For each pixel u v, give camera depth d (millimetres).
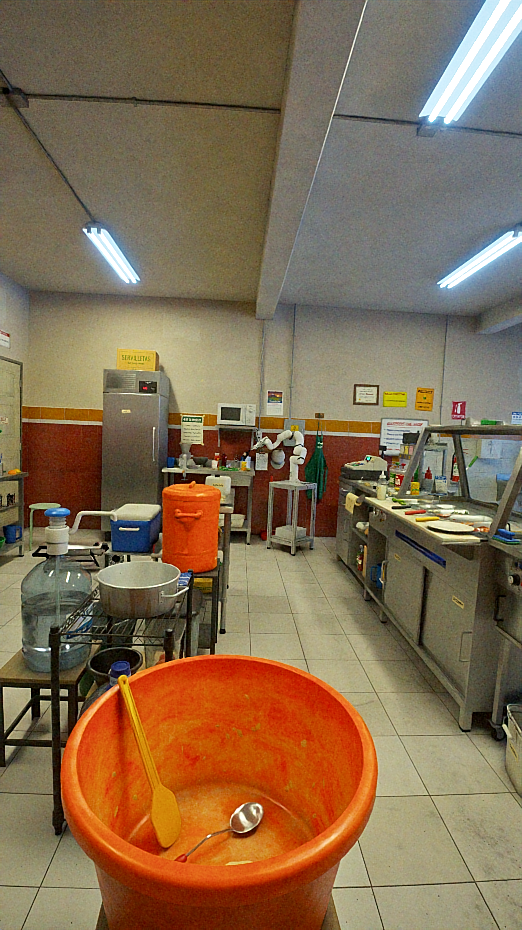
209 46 1749
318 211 3088
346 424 5518
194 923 581
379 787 1589
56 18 1628
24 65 1862
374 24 1612
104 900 689
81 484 5416
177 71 1886
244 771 1073
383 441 5550
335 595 3562
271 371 5426
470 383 5562
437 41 1668
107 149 2464
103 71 1894
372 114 2101
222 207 3091
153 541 3130
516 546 1688
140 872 546
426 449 3793
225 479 3104
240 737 1082
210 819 974
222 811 997
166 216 3255
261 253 3877
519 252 3558
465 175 2555
